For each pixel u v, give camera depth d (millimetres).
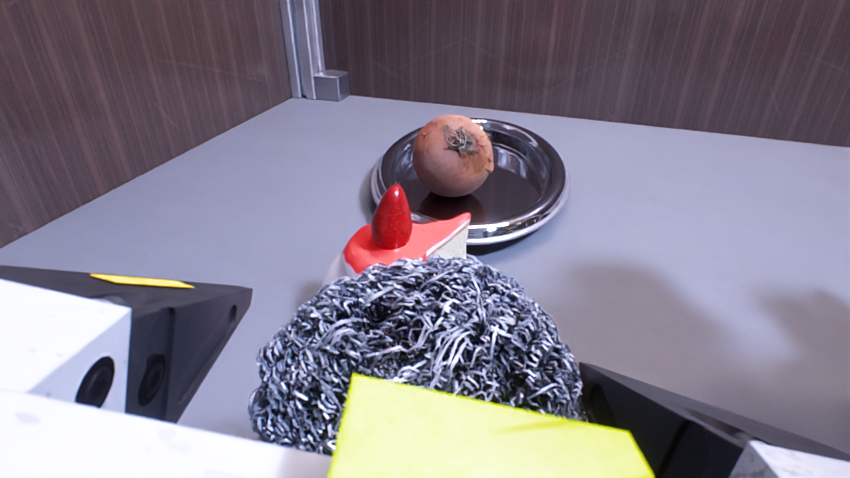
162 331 83
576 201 472
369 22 704
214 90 601
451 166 435
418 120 670
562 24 628
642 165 545
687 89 619
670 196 482
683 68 609
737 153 576
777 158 564
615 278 368
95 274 96
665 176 521
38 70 406
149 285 100
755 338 314
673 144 599
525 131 553
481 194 482
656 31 599
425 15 675
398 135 621
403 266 136
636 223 437
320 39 734
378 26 703
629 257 392
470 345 121
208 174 522
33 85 404
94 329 62
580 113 675
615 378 122
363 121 666
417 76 721
